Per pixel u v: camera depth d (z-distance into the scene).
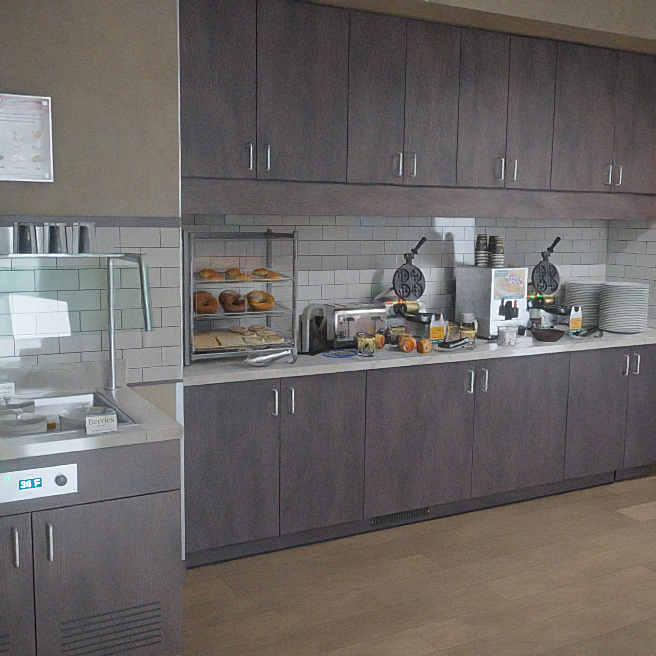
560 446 4.392
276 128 3.598
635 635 3.002
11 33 2.792
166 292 3.167
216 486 3.447
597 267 5.235
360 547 3.764
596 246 5.208
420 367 3.881
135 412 2.691
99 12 2.921
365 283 4.416
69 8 2.872
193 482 3.394
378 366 3.730
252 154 3.559
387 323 4.324
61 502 2.392
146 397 3.180
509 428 4.200
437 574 3.491
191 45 3.372
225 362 3.620
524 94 4.240
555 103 4.347
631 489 4.626
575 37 4.236
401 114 3.897
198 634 2.966
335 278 4.321
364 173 3.840
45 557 2.390
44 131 2.863
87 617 2.471
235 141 3.515
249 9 3.472
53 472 2.368
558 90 4.346
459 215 4.165
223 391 3.409
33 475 2.342
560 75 4.340
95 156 2.976
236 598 3.248
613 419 4.565
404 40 3.856
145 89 3.033
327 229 4.262
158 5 3.018
